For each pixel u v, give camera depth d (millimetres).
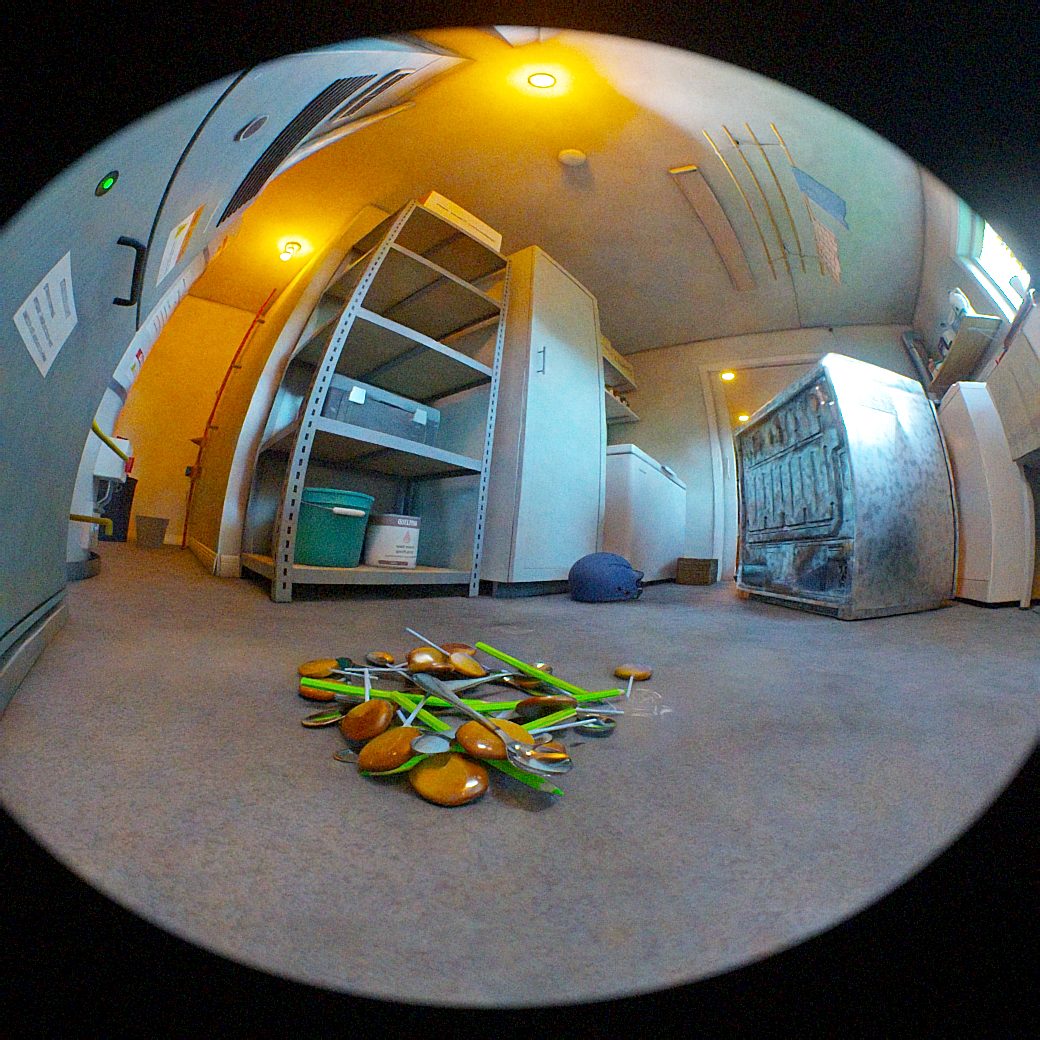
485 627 722
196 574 924
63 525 258
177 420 1985
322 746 201
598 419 1660
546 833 123
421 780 165
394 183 1076
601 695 325
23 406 105
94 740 94
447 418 1507
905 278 798
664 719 279
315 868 71
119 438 594
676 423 2659
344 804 135
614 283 1987
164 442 1928
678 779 170
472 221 1223
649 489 1862
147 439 1821
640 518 1746
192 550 1751
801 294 1521
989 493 413
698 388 2549
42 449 163
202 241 307
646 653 535
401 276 1113
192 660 299
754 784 140
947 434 641
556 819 137
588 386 1610
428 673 358
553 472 1354
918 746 93
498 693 361
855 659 354
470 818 138
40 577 182
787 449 1026
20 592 132
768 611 914
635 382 2931
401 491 1529
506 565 1185
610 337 2750
